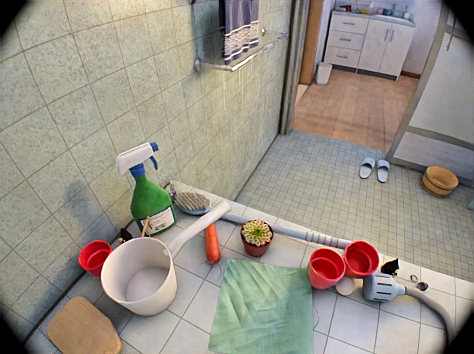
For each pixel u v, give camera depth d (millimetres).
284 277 585
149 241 544
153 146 538
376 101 2761
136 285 568
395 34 2919
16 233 411
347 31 3180
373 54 3209
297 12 1513
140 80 600
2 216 379
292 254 633
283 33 1174
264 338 483
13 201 394
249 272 597
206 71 862
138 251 561
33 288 467
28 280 453
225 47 767
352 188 1680
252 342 478
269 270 600
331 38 3336
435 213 1484
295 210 1541
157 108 690
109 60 500
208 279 586
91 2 414
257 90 1401
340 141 2122
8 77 329
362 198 1607
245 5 785
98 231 615
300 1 1495
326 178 1762
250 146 1588
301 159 1935
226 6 689
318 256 567
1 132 345
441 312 476
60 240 512
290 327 497
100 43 466
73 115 464
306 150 2026
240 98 1211
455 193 1614
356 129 2276
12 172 381
